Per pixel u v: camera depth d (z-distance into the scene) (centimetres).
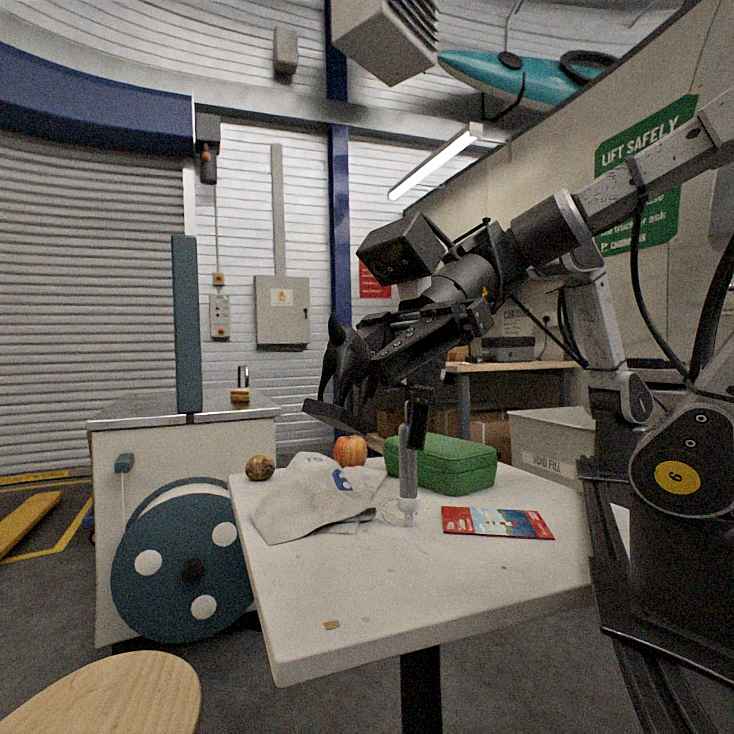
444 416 263.9
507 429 253.6
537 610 47.1
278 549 59.2
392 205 448.3
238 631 158.7
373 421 447.8
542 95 433.1
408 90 450.6
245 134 399.1
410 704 74.5
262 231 406.2
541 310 276.5
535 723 122.2
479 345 327.7
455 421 266.4
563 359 253.6
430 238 37.9
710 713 136.2
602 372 77.1
